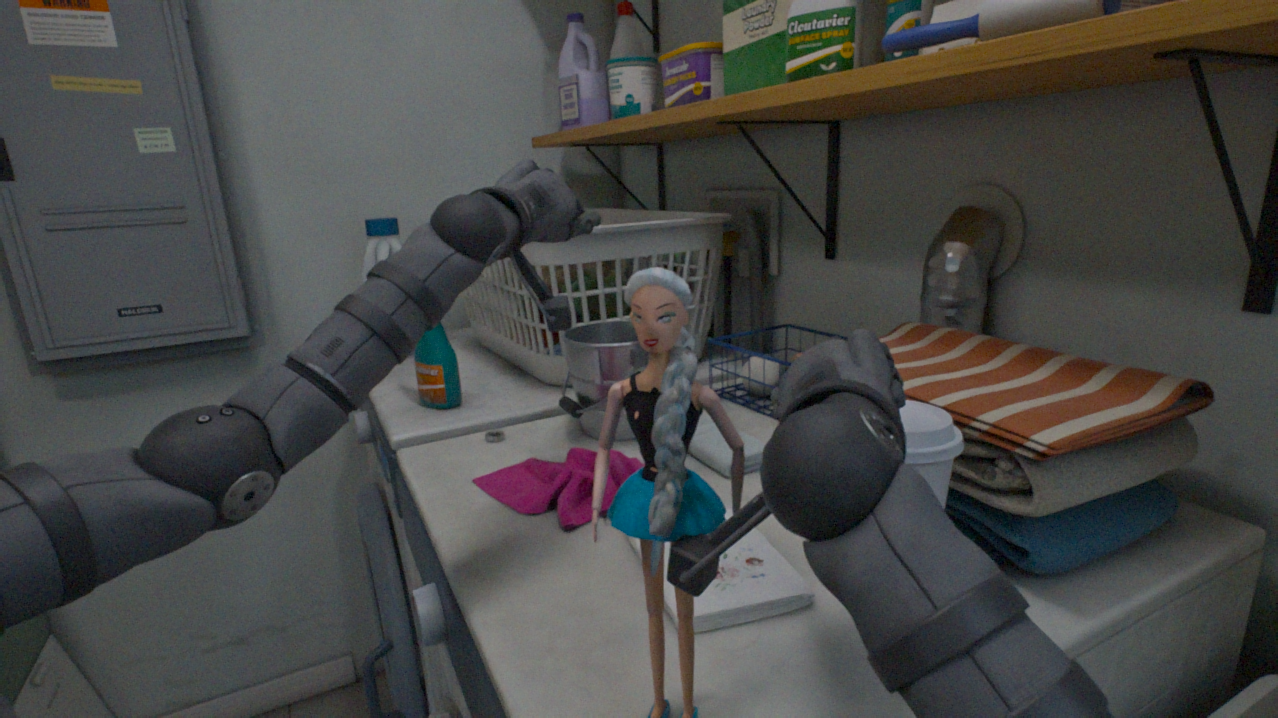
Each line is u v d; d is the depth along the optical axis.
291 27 1.486
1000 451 0.562
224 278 1.426
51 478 0.351
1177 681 0.608
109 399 1.479
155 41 1.293
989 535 0.591
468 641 0.567
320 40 1.516
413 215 1.688
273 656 1.764
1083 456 0.548
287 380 0.457
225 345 1.488
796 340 1.353
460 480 0.809
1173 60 0.578
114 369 1.471
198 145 1.356
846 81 0.738
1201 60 0.555
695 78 1.204
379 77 1.587
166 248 1.371
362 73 1.569
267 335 1.595
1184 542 0.616
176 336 1.412
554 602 0.568
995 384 0.649
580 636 0.525
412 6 1.587
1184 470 0.775
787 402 0.436
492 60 1.696
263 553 1.697
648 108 1.390
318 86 1.534
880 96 0.776
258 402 0.453
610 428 0.395
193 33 1.345
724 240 1.430
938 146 0.993
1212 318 0.727
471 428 1.008
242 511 0.429
